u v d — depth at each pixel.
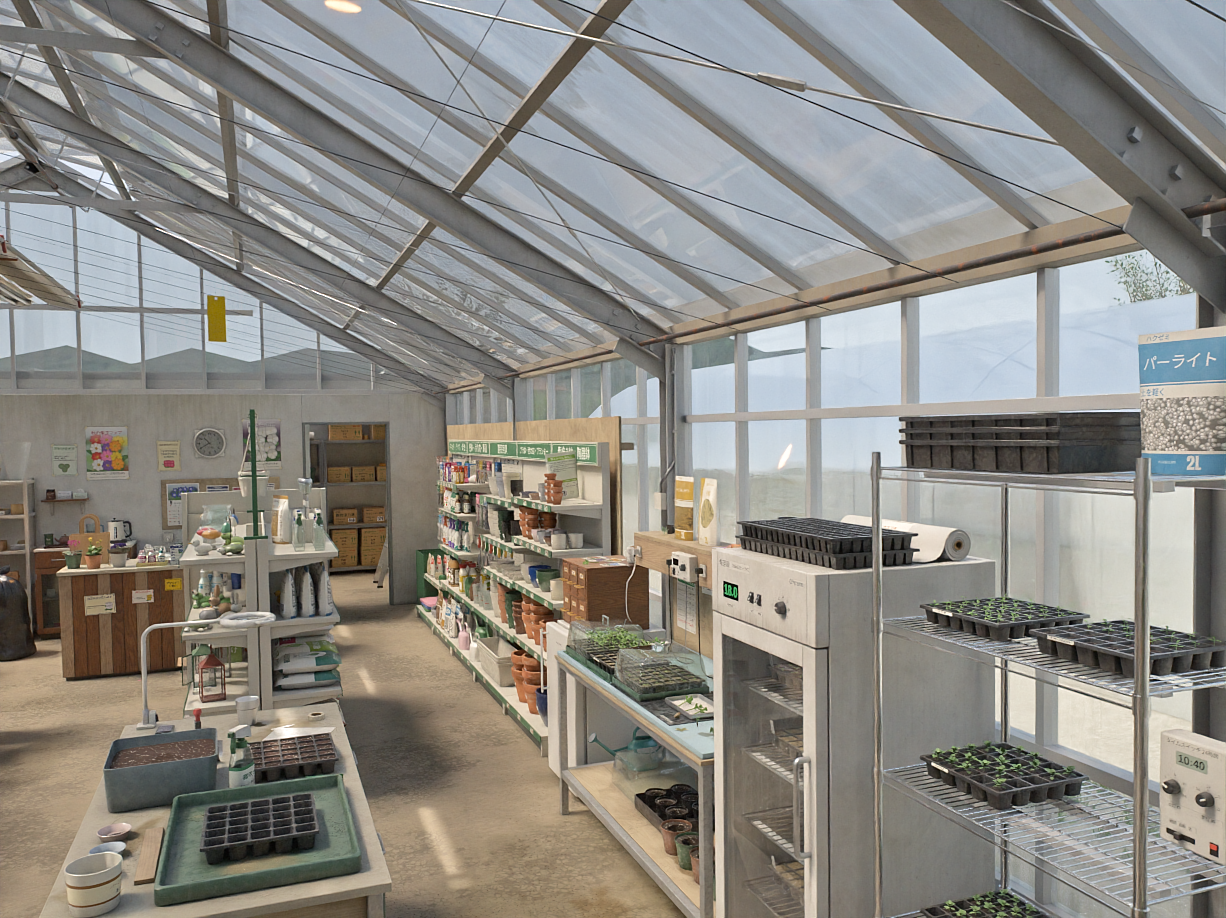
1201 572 2.131
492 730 5.939
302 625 4.727
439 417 10.462
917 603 2.602
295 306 9.847
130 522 9.415
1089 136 1.879
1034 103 1.865
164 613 7.507
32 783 5.140
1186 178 2.015
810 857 2.536
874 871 2.515
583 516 5.497
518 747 5.611
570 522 6.120
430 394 10.374
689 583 4.589
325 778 2.835
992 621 2.236
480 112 3.338
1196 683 2.136
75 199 6.546
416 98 3.782
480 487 8.028
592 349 6.005
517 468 7.323
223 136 5.321
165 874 2.288
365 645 8.386
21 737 5.938
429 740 5.763
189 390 9.599
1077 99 1.902
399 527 10.348
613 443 5.575
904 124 2.476
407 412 10.338
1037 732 2.711
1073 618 2.261
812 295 3.635
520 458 7.098
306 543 5.129
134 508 9.424
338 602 10.561
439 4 2.815
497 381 7.625
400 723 6.110
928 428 2.331
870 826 2.571
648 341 4.661
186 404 9.560
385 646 8.335
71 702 6.709
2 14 5.812
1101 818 2.184
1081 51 1.881
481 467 7.721
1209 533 2.136
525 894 3.824
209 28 3.925
